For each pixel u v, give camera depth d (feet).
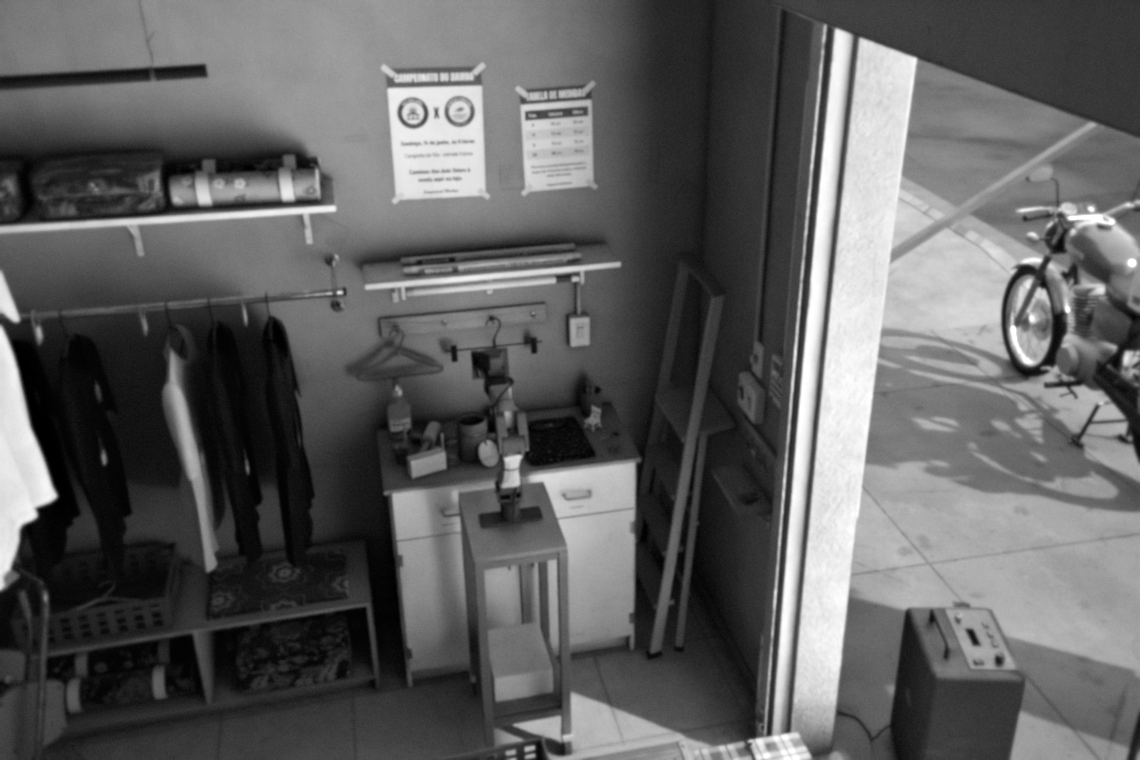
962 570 15.317
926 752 11.327
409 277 11.921
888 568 15.360
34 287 11.653
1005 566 15.398
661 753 9.910
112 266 11.728
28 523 11.190
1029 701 13.078
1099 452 18.129
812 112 9.007
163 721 12.923
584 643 13.815
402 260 12.180
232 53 11.071
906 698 11.817
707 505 14.142
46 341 11.927
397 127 11.731
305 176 10.912
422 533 12.353
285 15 11.025
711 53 12.133
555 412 13.574
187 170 11.084
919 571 15.297
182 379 11.107
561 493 12.538
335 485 13.475
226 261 11.965
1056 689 13.258
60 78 5.661
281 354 11.220
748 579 12.872
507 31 11.559
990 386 20.253
